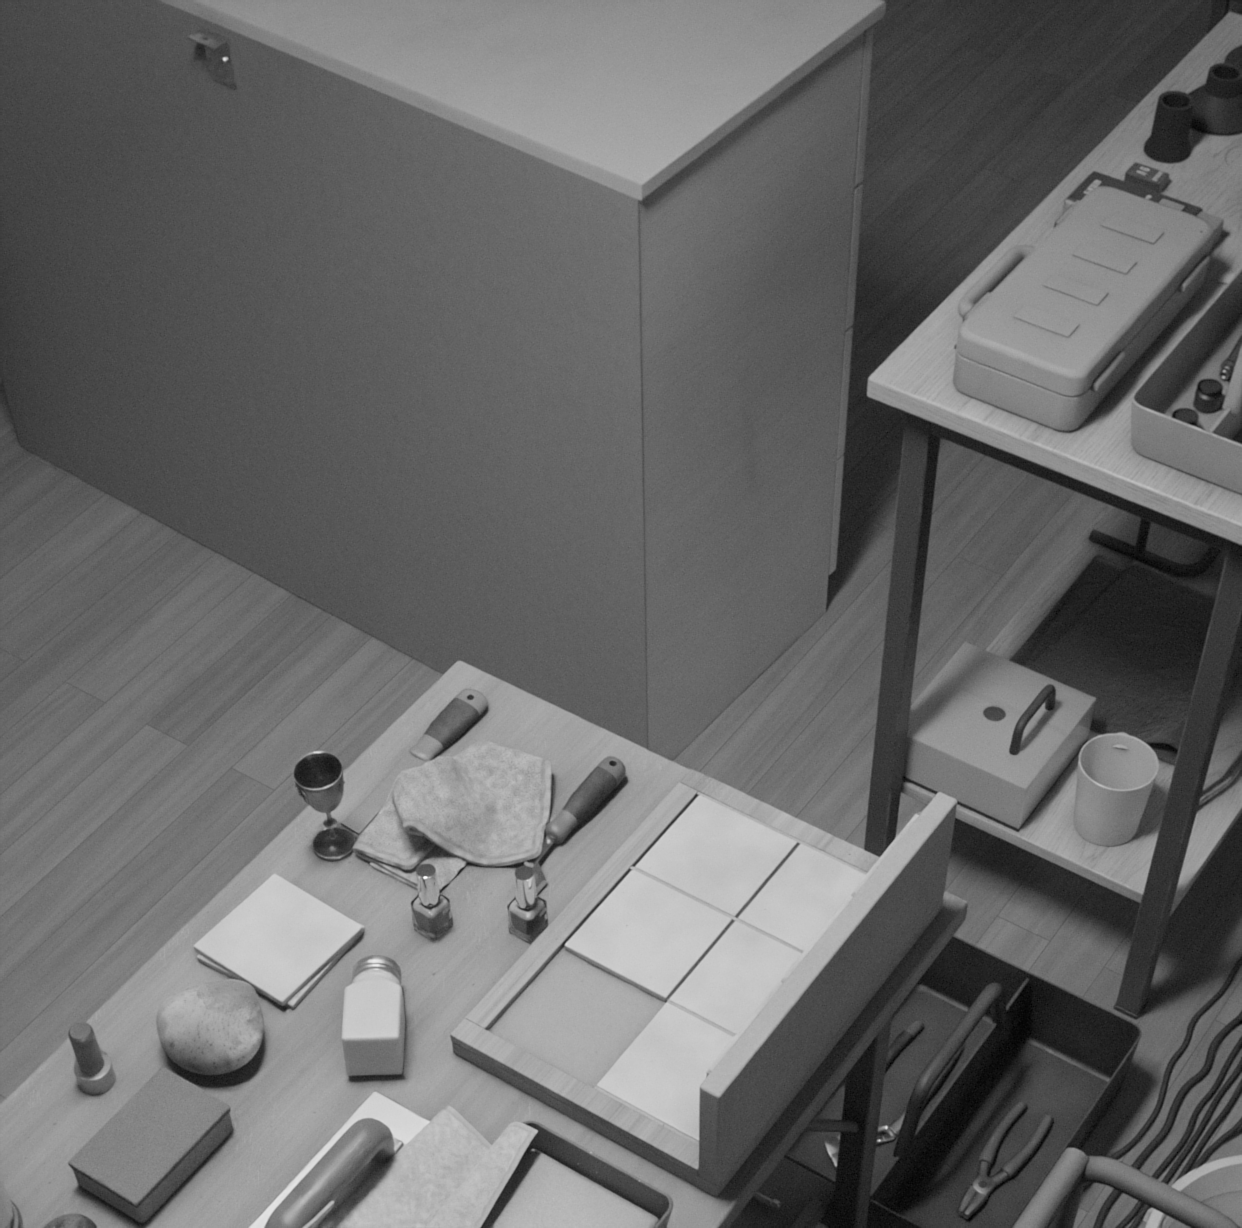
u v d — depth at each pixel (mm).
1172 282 2240
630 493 2618
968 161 3868
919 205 3790
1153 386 2172
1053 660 2854
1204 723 2352
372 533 3000
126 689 3115
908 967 1875
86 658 3153
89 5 2638
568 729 2047
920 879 1818
